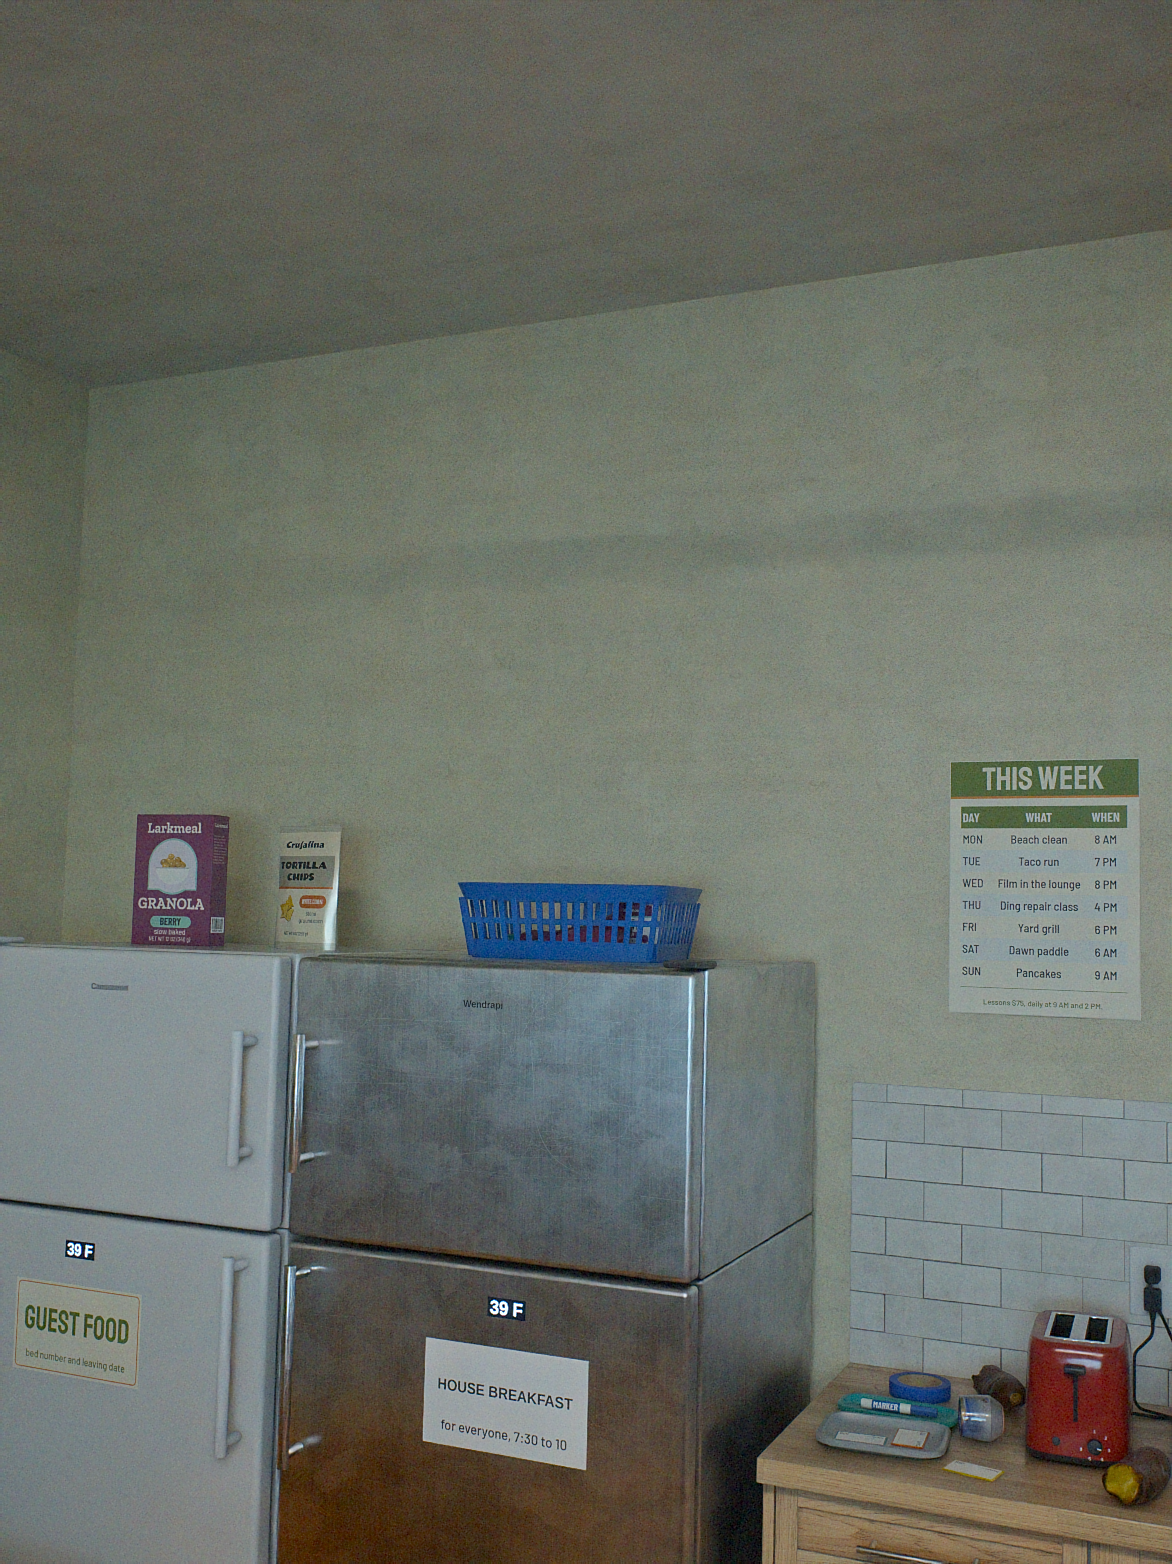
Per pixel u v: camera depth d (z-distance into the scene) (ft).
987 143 8.886
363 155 9.202
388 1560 8.543
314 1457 8.784
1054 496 10.067
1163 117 8.558
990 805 10.046
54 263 10.850
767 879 10.633
